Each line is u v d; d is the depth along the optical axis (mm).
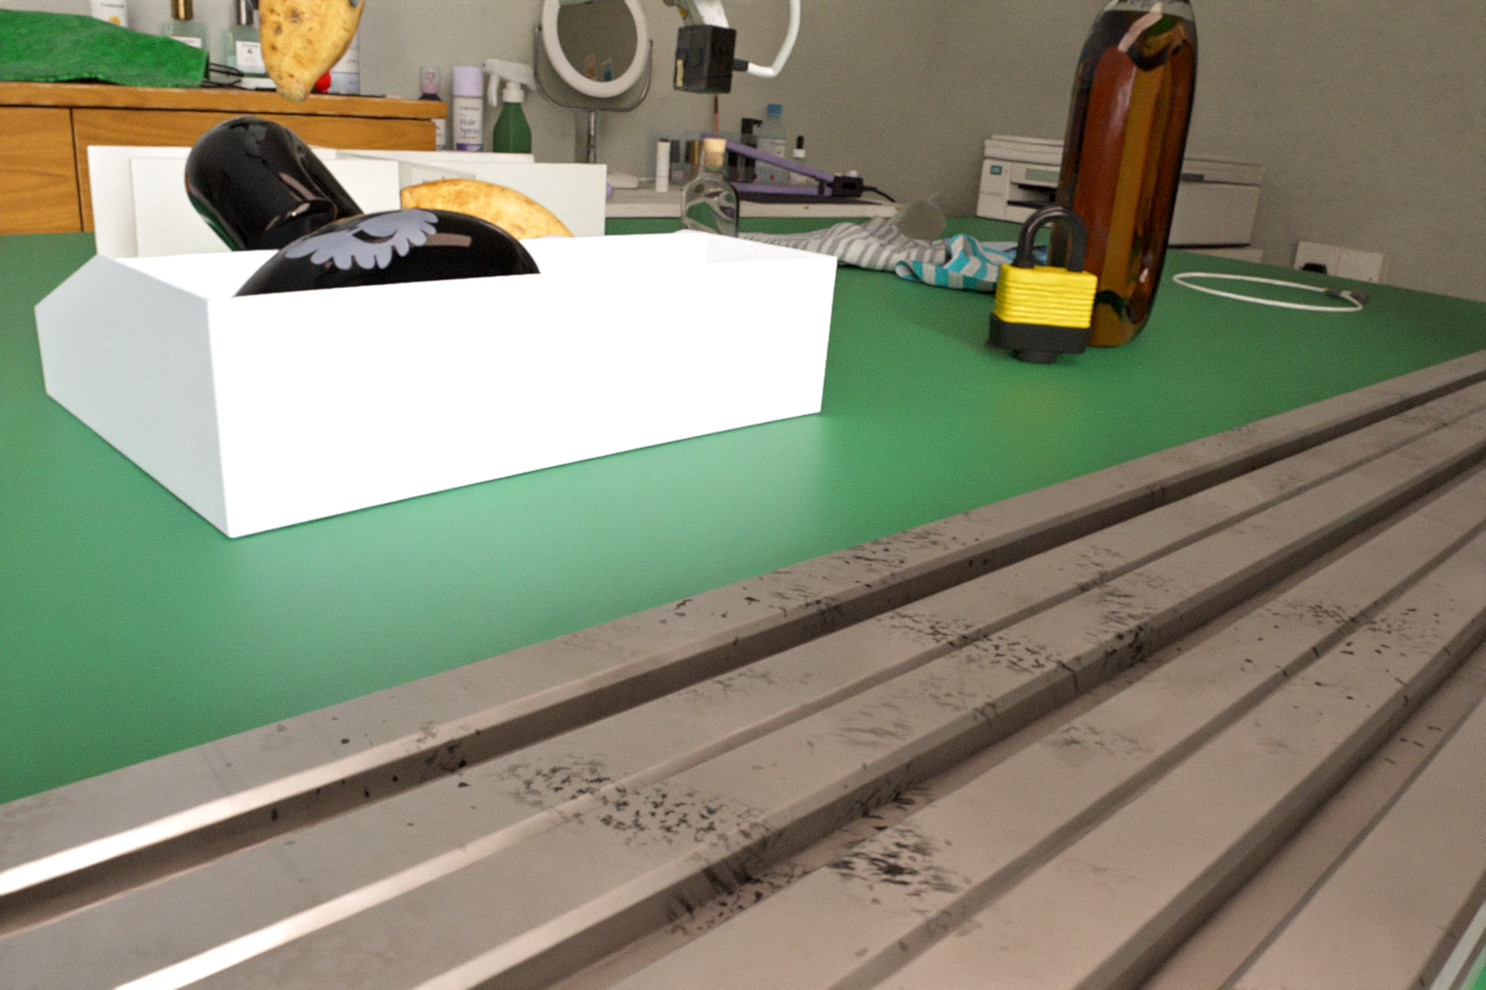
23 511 300
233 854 126
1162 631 196
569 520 326
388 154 799
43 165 1029
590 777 135
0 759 192
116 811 121
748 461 394
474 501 335
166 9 1410
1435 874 128
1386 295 1086
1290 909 123
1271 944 115
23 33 1142
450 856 119
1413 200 1734
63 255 711
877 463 404
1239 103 1923
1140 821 135
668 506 344
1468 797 144
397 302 310
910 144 2417
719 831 127
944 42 2388
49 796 122
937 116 2438
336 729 140
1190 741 155
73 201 1056
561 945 110
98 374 352
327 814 133
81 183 1056
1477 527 259
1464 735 161
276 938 106
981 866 124
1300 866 139
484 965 105
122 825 118
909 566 208
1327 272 1825
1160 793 141
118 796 123
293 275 307
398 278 318
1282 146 1879
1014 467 413
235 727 209
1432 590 216
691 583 290
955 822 132
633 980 104
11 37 1134
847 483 379
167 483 322
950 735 153
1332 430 353
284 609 257
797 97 2166
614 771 137
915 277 883
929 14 2334
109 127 1057
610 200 1525
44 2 1317
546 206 787
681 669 170
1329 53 1792
